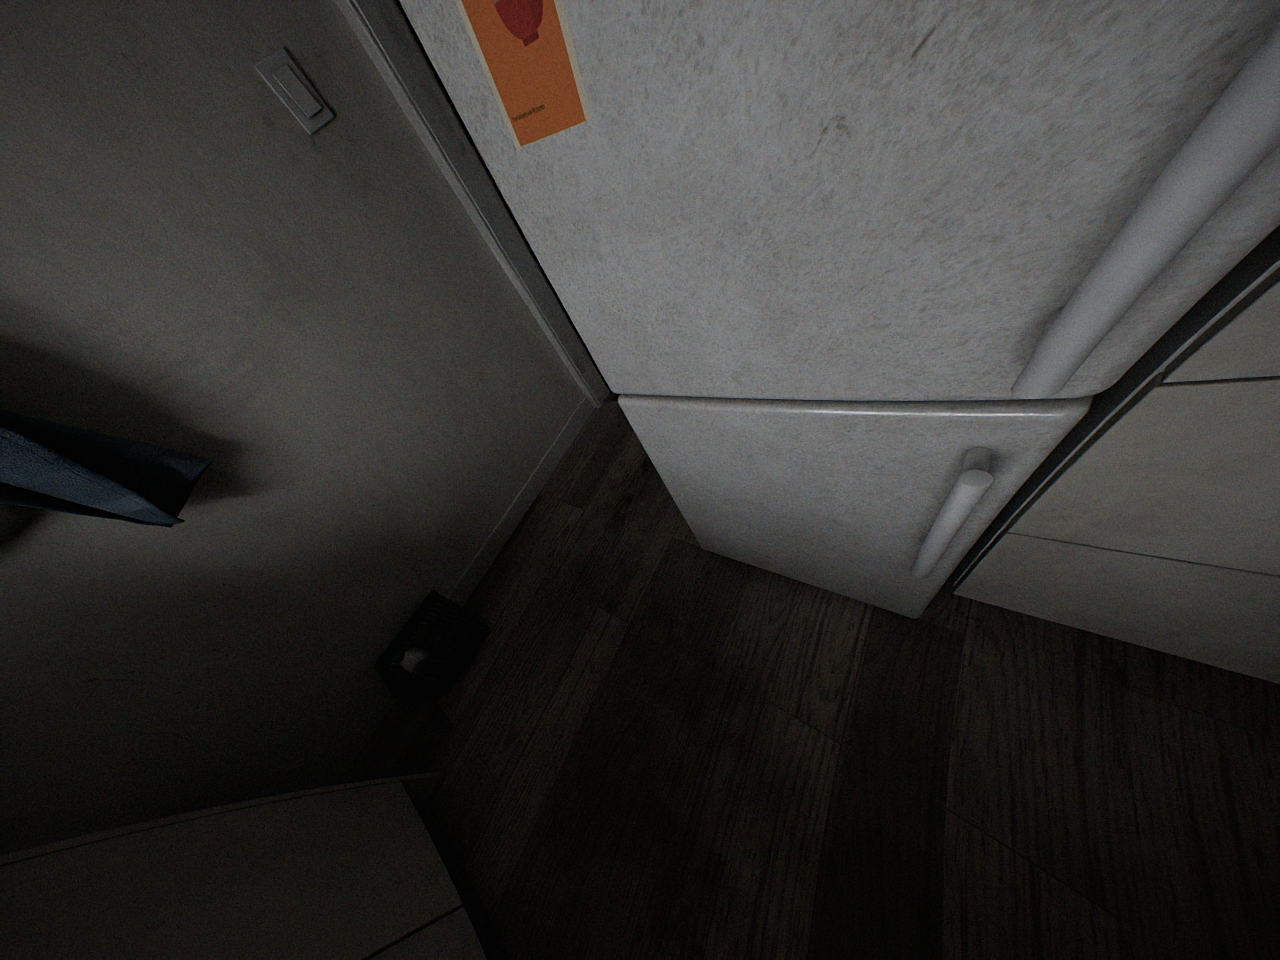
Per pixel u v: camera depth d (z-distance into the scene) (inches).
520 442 63.54
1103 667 29.86
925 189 10.61
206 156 34.81
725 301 15.51
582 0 11.05
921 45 9.13
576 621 50.17
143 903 25.92
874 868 28.95
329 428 43.01
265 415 39.20
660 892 32.97
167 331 34.53
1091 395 13.98
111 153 32.24
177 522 33.79
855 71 9.69
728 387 19.55
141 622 37.32
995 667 31.51
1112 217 10.06
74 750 37.36
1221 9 8.20
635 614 46.83
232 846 29.96
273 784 48.36
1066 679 30.08
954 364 13.74
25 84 30.42
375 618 51.67
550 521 63.30
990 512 18.97
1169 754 27.47
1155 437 15.16
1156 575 20.52
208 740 42.87
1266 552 17.62
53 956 23.43
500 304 55.38
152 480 34.14
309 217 39.11
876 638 35.16
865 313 13.51
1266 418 13.84
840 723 33.18
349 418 44.16
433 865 35.50
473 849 41.29
